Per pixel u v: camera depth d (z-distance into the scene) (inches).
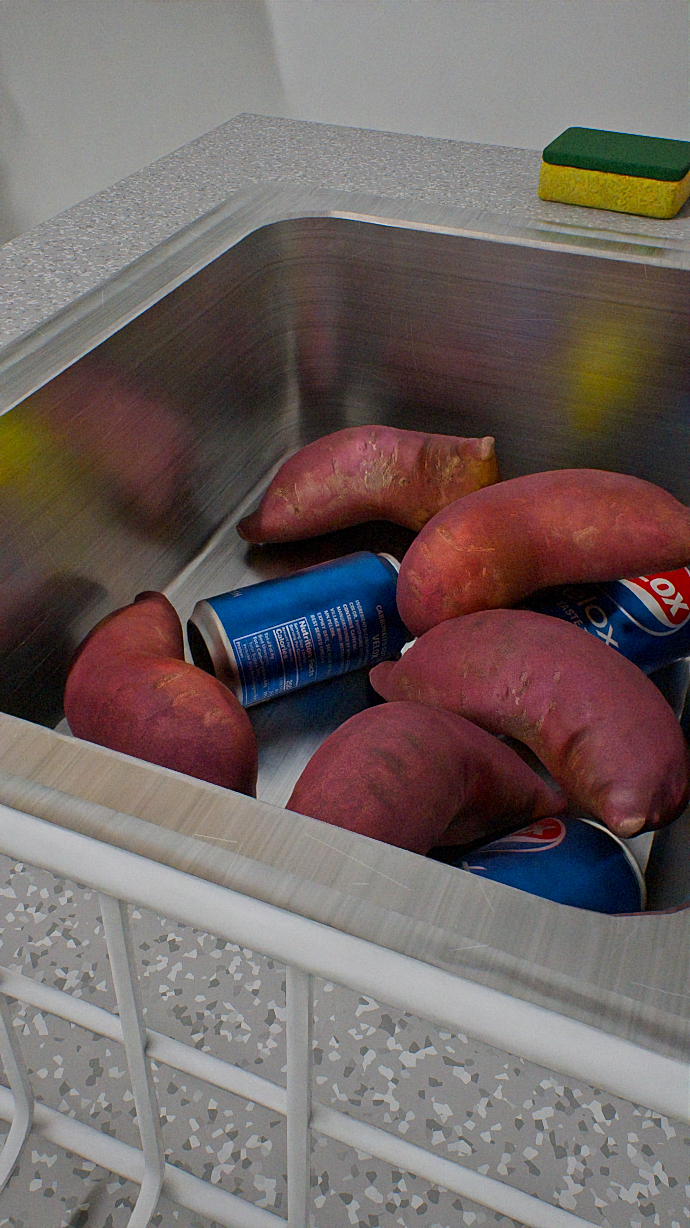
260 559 26.27
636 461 27.06
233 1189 8.65
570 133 27.81
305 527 25.94
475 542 20.19
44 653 21.23
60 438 20.29
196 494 25.76
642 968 10.12
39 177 41.59
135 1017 6.40
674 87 30.88
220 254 24.54
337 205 26.83
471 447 24.27
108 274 23.48
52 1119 8.14
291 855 11.11
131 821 11.42
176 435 24.31
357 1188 8.66
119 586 23.34
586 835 16.67
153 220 26.14
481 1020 4.88
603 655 18.38
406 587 20.88
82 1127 8.11
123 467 22.52
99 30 36.84
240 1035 9.66
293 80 35.19
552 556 20.52
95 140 39.57
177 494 24.90
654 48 30.48
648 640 21.29
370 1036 9.66
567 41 31.25
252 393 27.47
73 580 21.65
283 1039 9.64
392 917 10.50
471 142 31.41
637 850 19.40
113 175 40.19
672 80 30.79
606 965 10.14
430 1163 6.12
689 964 10.16
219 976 10.12
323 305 27.91
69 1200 8.59
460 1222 8.47
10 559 19.62
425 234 25.88
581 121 32.43
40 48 38.16
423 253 26.18
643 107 31.52
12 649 20.23
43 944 10.38
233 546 26.68
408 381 28.36
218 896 5.36
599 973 10.07
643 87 31.20
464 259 25.85
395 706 17.17
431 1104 9.19
